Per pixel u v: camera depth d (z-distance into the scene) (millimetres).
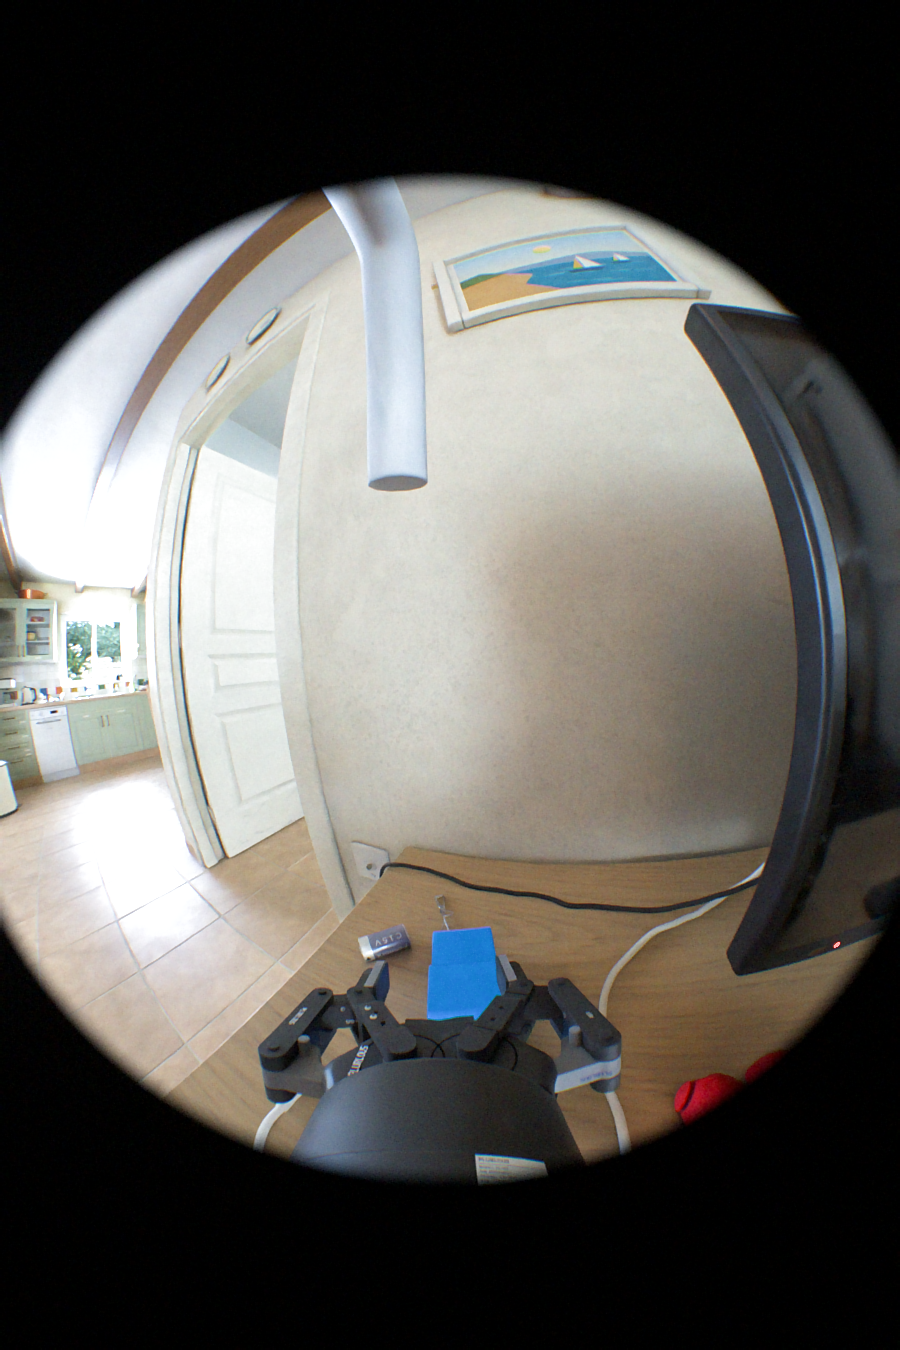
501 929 224
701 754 253
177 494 799
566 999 74
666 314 164
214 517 977
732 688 234
